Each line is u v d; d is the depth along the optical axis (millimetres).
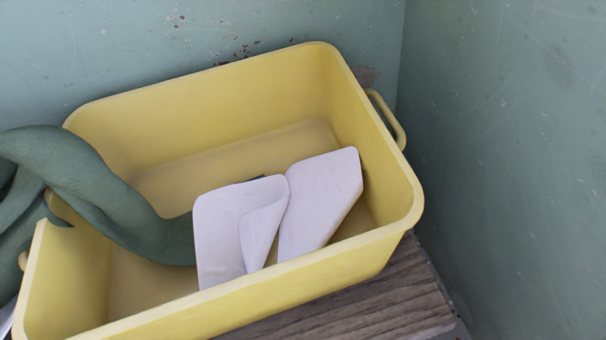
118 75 678
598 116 392
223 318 463
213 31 675
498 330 691
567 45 409
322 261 426
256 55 729
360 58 802
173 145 705
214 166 704
